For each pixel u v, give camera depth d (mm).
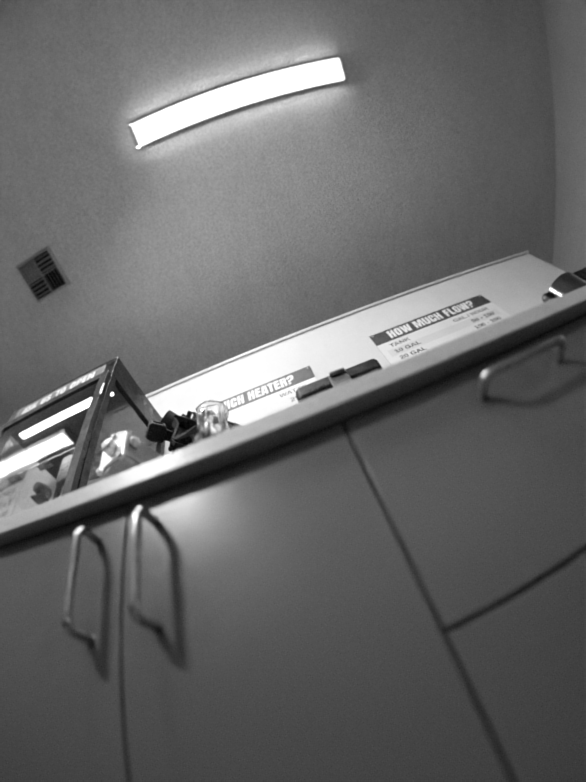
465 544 275
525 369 400
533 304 1450
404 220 2185
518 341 434
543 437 325
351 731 187
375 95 1649
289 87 1485
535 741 143
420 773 152
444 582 256
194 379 1727
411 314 1636
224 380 1644
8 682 237
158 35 1175
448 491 317
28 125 1218
